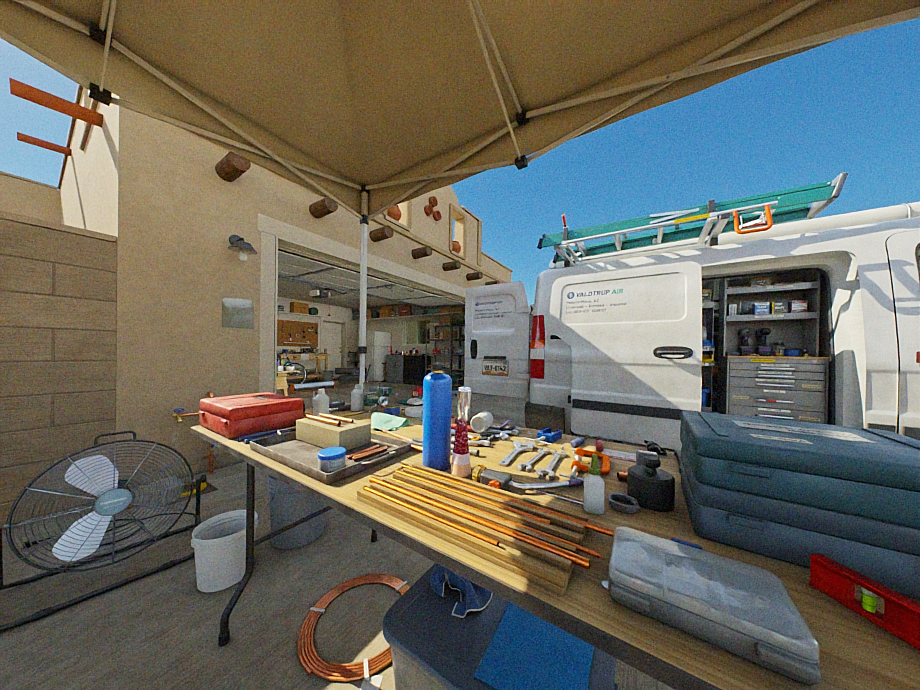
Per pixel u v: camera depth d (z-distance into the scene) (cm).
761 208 192.0
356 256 358.5
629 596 32.4
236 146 141.4
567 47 113.8
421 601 84.2
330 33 127.9
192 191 229.6
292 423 108.4
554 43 113.4
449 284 527.0
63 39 100.8
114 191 205.4
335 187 188.8
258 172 268.0
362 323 202.7
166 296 218.2
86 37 104.9
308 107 148.3
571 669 66.3
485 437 92.7
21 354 168.0
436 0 110.6
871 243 170.3
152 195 211.2
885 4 82.6
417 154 173.0
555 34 111.0
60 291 178.9
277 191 281.9
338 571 133.6
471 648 71.1
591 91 125.4
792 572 39.5
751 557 42.4
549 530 45.5
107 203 222.8
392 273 408.6
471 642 72.5
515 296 296.7
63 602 115.2
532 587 36.3
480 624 77.4
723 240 258.5
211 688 87.0
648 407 202.4
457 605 82.1
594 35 109.2
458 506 51.5
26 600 115.9
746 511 43.5
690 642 29.7
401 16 117.9
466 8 110.2
